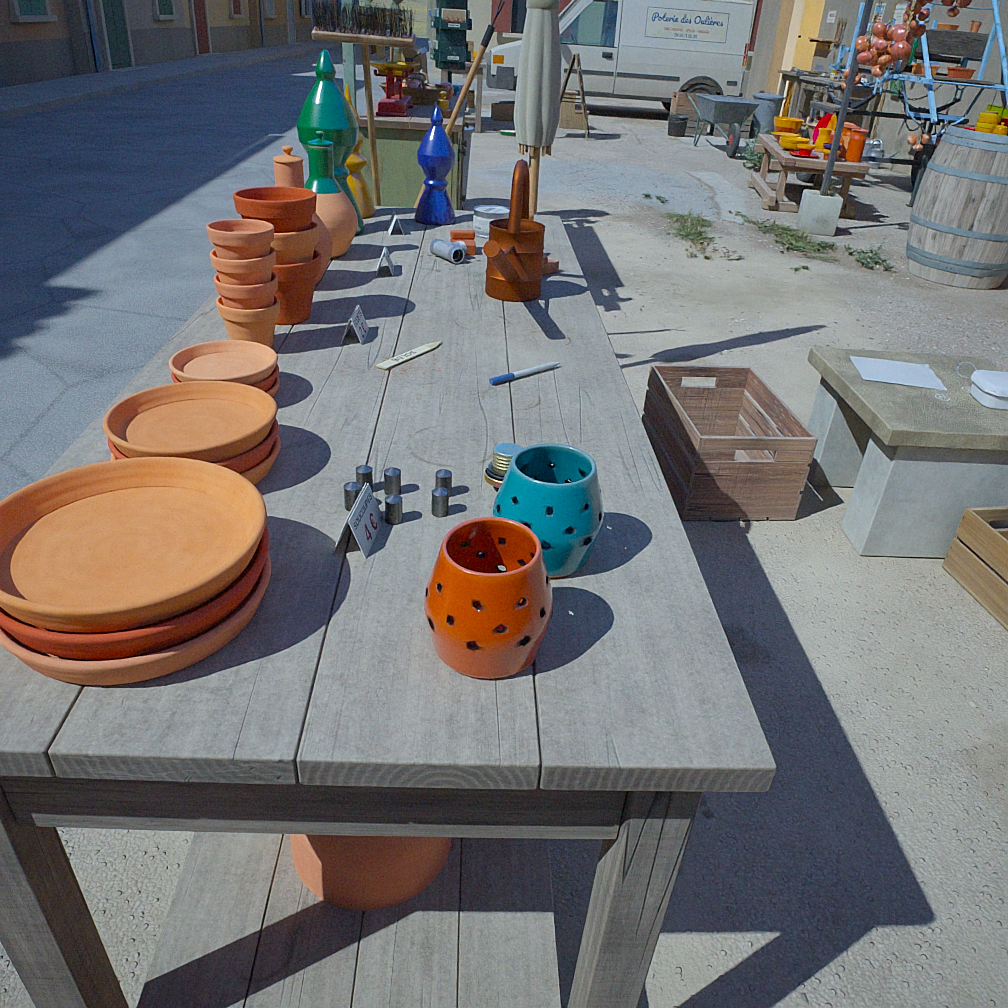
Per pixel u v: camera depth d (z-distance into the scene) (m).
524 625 0.625
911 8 4.811
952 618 2.074
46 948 0.762
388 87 3.131
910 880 1.411
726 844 1.457
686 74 12.335
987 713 1.782
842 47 8.058
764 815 1.517
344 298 1.476
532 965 1.027
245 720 0.603
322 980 0.994
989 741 1.708
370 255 1.741
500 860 1.156
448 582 0.618
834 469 2.602
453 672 0.662
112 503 0.732
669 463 2.518
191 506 0.736
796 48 14.405
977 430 2.078
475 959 1.029
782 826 1.498
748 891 1.377
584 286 1.636
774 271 5.009
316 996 0.976
